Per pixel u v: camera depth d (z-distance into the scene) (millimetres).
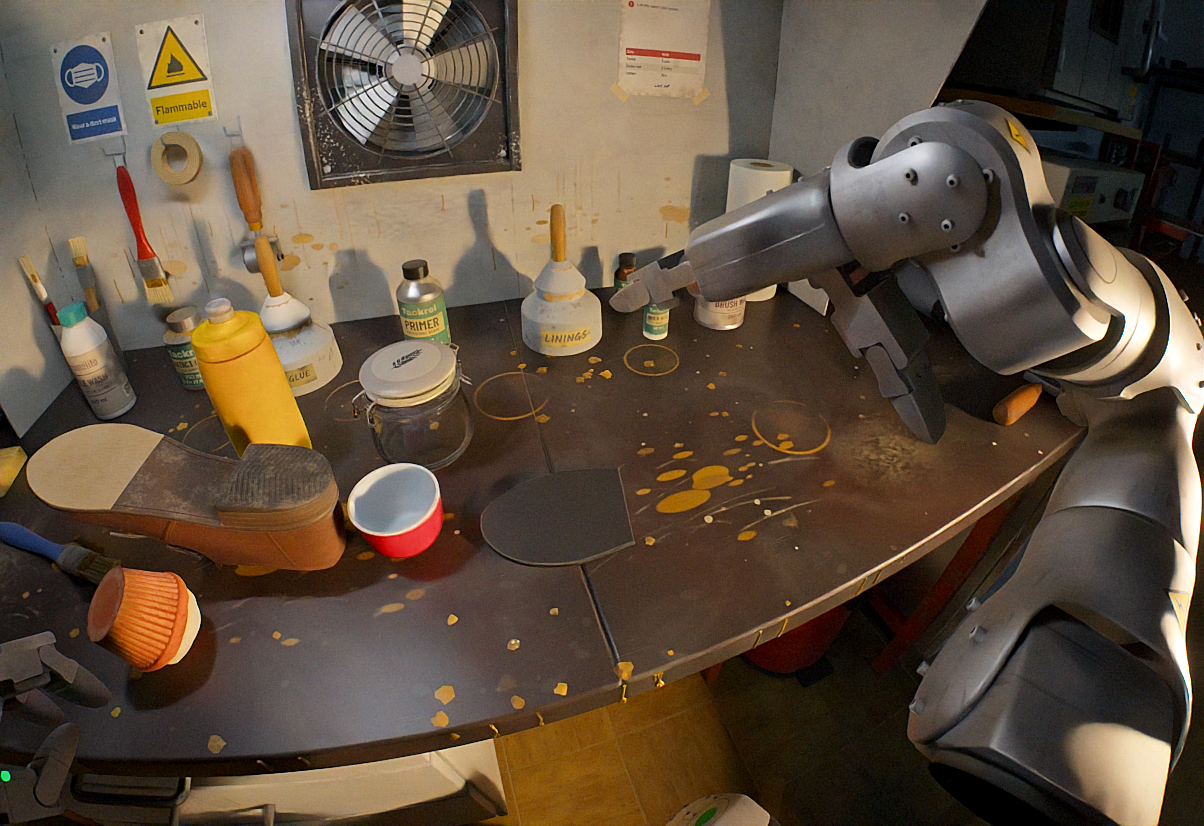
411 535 323
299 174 583
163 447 296
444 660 276
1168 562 102
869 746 778
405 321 593
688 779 746
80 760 138
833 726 831
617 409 545
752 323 739
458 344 654
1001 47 647
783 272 196
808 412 545
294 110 549
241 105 517
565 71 665
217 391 335
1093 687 85
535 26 623
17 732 126
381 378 401
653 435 507
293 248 618
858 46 607
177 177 490
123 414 440
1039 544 141
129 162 476
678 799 709
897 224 153
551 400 554
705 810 327
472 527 385
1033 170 134
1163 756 62
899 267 804
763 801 694
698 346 674
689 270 232
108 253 502
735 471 461
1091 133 1421
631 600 332
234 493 276
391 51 578
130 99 449
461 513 398
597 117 711
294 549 300
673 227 840
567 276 631
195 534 269
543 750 792
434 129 648
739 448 491
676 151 782
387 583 325
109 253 503
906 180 145
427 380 407
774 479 450
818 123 713
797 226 187
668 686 940
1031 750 74
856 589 353
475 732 241
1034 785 71
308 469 317
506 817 657
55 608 218
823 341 694
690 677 960
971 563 710
